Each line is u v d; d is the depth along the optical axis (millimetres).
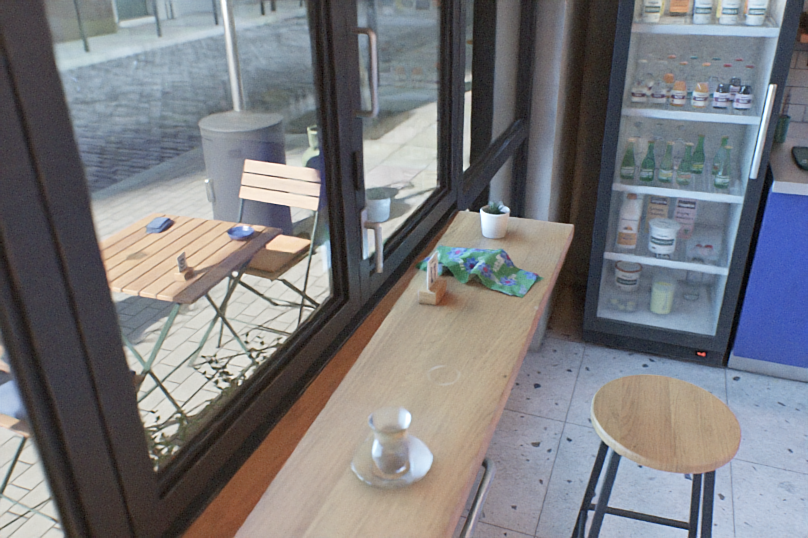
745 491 2357
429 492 941
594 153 3387
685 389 1654
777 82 2423
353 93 1176
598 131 3335
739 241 2700
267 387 1045
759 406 2770
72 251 652
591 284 3000
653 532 2203
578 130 3367
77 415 688
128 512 788
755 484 2386
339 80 1120
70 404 677
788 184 2521
